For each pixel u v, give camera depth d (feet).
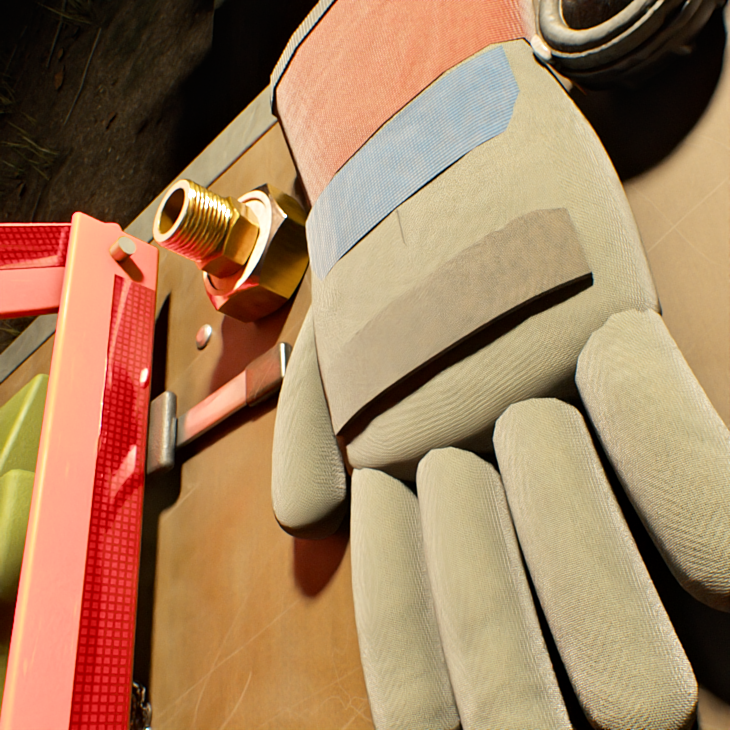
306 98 0.847
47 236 1.046
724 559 0.411
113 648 0.840
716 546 0.414
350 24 0.808
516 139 0.585
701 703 0.459
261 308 0.943
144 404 1.014
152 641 0.924
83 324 1.000
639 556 0.472
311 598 0.741
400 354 0.594
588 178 0.548
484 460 0.563
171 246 0.882
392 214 0.652
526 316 0.532
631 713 0.426
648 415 0.453
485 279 0.554
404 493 0.606
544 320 0.524
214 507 0.916
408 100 0.704
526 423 0.521
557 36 0.609
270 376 0.878
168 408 1.001
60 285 1.028
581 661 0.449
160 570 0.962
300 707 0.706
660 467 0.439
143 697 0.893
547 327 0.522
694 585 0.426
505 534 0.533
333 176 0.768
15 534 1.126
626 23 0.563
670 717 0.421
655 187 0.598
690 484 0.428
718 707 0.452
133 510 0.933
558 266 0.520
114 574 0.879
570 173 0.552
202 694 0.820
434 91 0.661
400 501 0.601
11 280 0.976
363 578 0.584
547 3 0.631
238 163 1.165
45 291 1.006
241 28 5.968
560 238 0.530
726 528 0.413
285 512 0.707
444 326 0.567
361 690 0.658
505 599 0.506
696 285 0.546
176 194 0.905
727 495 0.418
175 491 0.996
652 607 0.448
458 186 0.604
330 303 0.694
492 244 0.561
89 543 0.873
